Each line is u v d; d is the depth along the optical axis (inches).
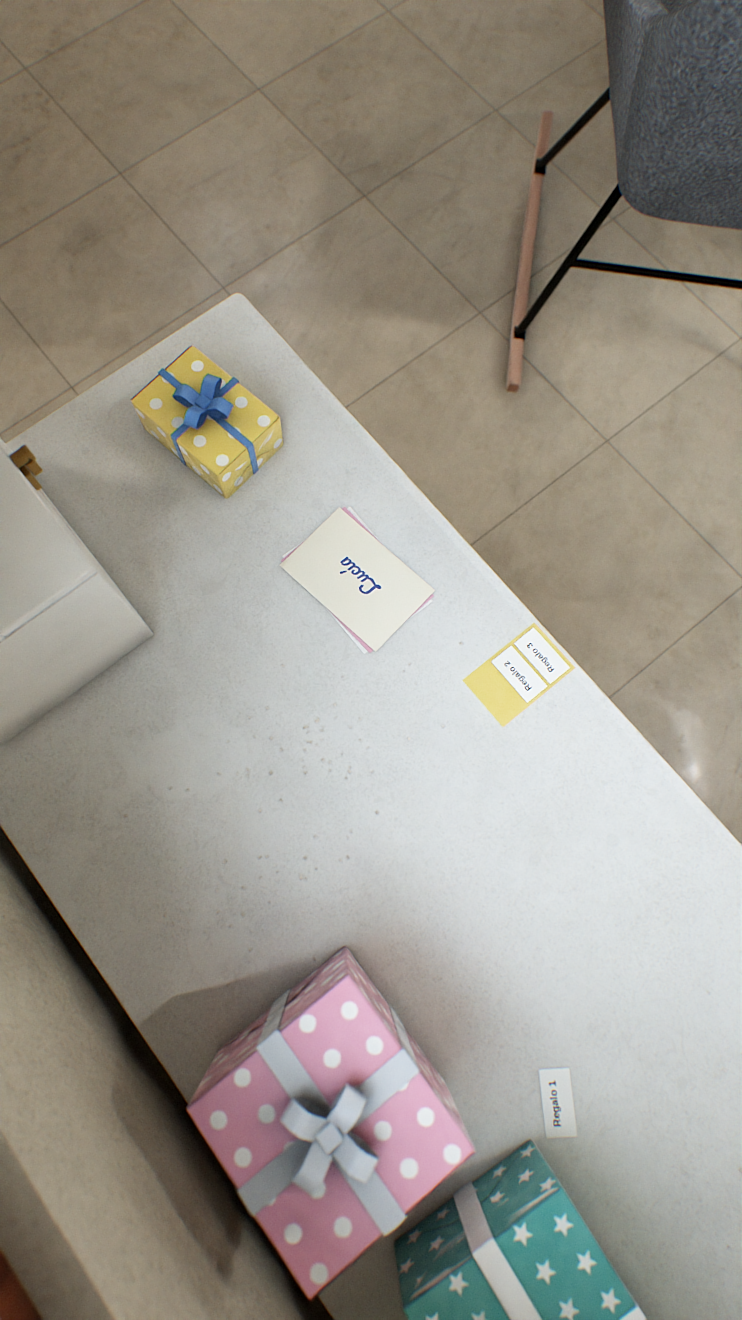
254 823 30.54
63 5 80.09
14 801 30.74
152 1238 21.71
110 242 72.70
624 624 63.39
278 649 32.33
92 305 70.95
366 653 32.29
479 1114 27.99
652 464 67.02
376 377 69.12
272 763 31.14
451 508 65.94
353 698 31.81
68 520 33.77
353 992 23.17
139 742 31.34
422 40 79.00
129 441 34.74
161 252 72.43
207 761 31.15
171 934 29.50
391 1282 26.69
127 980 29.09
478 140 75.80
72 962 29.76
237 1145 22.15
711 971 29.22
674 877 30.07
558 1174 27.52
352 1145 21.44
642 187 51.01
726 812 59.62
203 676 32.03
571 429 67.86
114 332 70.24
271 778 30.99
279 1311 25.27
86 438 34.77
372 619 32.54
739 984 29.10
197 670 32.09
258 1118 22.32
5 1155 18.95
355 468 34.42
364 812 30.66
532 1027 28.72
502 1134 27.83
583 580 64.34
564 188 74.37
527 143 75.72
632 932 29.56
